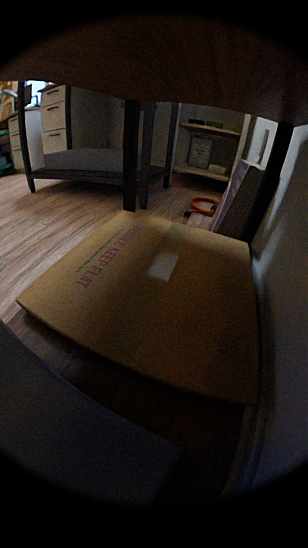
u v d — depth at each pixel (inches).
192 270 10.69
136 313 7.87
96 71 4.84
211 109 45.71
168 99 10.22
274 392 5.69
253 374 5.80
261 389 6.23
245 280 10.40
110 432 2.23
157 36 2.32
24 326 7.47
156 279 9.76
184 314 8.09
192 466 3.64
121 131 60.86
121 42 2.62
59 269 9.52
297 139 9.35
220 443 4.38
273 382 6.17
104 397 5.70
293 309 7.13
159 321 7.67
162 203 35.28
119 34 2.14
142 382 6.44
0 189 41.69
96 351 6.19
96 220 26.80
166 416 5.35
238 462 3.98
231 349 6.74
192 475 3.30
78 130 47.16
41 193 36.87
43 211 28.52
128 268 10.26
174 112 31.65
